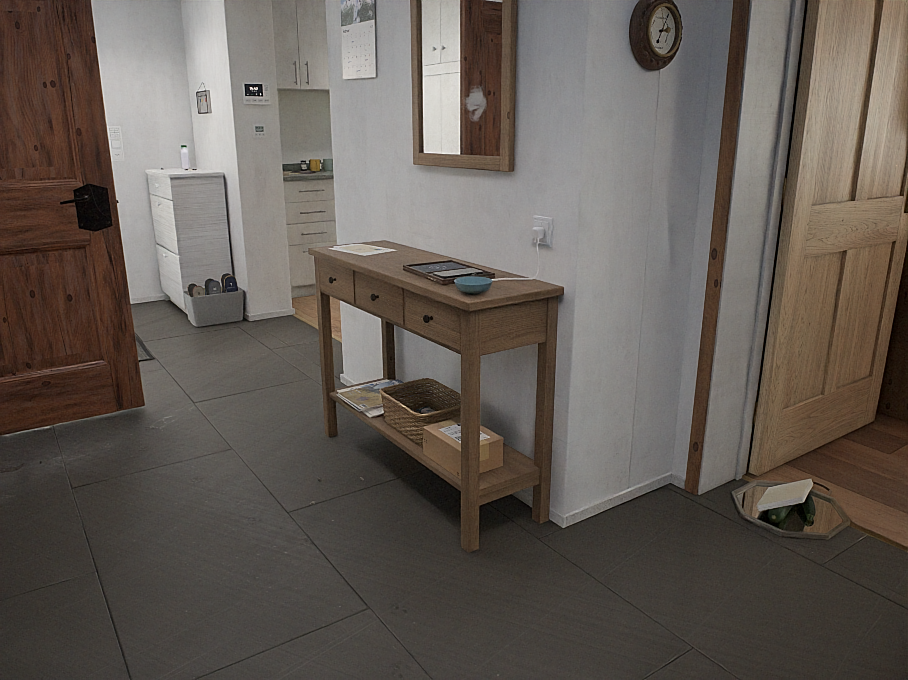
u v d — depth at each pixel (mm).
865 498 2442
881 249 2750
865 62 2366
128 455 2797
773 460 2631
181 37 4984
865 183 2530
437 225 2623
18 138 2731
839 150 2402
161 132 5064
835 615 1855
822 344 2659
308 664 1701
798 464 2696
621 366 2265
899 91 2542
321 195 5245
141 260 5201
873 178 2581
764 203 2276
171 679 1649
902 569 2044
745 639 1773
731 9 2064
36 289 2896
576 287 2064
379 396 2801
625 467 2407
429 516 2357
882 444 2856
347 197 3212
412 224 2772
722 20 2095
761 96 2134
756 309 2397
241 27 4263
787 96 2190
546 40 1986
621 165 2047
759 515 2328
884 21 2350
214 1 4309
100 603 1917
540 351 2152
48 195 2834
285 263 4795
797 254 2380
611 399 2277
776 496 2328
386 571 2063
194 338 4360
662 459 2520
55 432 3011
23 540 2212
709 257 2264
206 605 1912
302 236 5239
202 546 2186
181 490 2527
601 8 1865
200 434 2991
